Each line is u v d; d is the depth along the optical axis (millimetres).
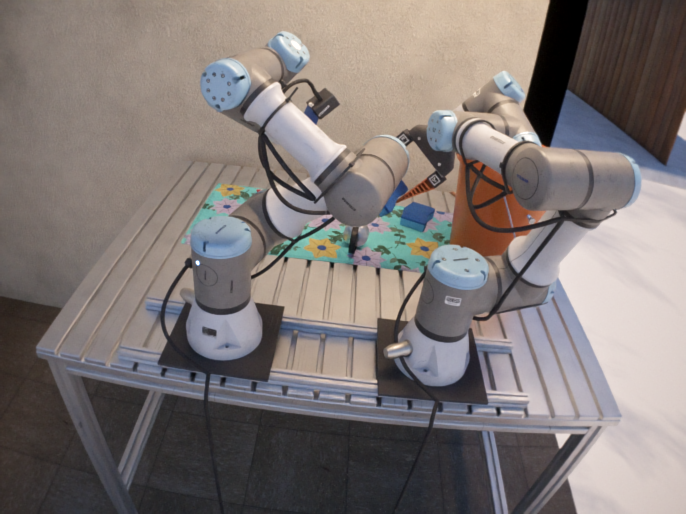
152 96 1365
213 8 1217
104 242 1674
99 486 1263
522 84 1297
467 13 1197
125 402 1545
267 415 1596
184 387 758
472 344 849
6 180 1539
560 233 616
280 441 1515
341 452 1507
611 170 527
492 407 762
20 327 1738
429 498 1391
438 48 1258
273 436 1528
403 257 1107
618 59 4433
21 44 1258
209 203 1212
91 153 1475
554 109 1329
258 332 778
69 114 1398
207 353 745
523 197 536
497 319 959
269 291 951
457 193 1050
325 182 586
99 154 1477
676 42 3408
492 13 1191
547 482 907
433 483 1438
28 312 1817
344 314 920
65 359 747
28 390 1496
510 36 1222
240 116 708
